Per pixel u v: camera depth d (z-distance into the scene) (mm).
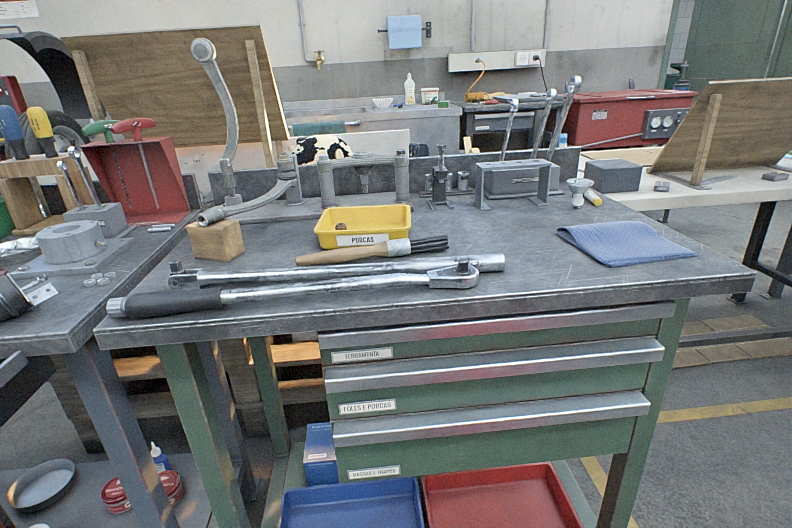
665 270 579
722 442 1370
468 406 699
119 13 2841
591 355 635
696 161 1252
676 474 1276
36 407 1695
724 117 1261
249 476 1251
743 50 3694
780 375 1634
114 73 1064
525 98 2753
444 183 894
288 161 841
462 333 598
